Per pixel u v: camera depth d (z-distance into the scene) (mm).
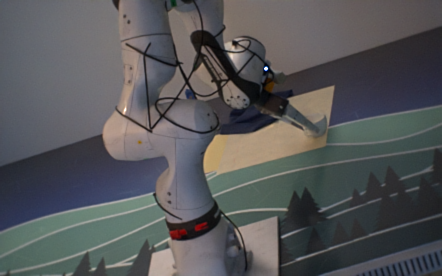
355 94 3486
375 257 2602
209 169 3349
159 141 2631
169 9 2773
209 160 3408
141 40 2644
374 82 3521
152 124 2631
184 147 2623
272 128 3465
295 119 3212
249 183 3173
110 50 3818
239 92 2998
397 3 3738
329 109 3449
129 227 3178
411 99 3315
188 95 3625
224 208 3086
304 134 3267
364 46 3789
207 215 2705
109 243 3129
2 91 3876
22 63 3841
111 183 3501
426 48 3628
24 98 3882
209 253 2674
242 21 3773
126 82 2667
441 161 2911
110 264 3014
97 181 3552
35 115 3902
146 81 2626
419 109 3236
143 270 2922
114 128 2675
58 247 3216
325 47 3794
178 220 2705
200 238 2695
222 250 2686
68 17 3784
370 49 3784
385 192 2863
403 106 3290
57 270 3087
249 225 2921
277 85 3773
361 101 3423
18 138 3931
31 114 3901
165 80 2672
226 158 3379
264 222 2908
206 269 2661
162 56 2651
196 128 2599
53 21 3790
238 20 3772
